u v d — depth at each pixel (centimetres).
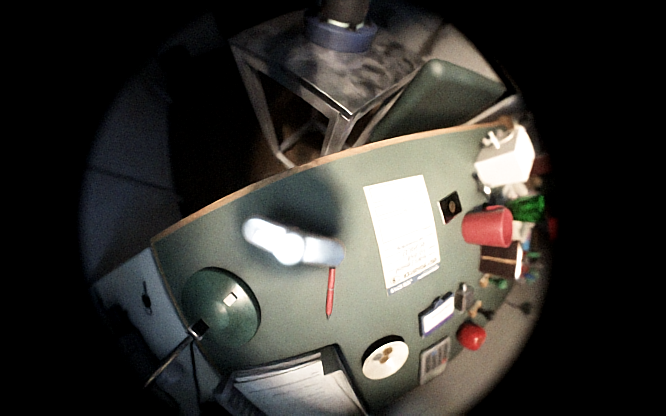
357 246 23.9
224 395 15.9
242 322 19.6
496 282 22.9
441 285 25.8
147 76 51.3
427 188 25.8
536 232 35.3
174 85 86.1
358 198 24.1
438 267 25.5
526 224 25.0
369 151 24.6
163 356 18.6
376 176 24.6
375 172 24.6
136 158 52.7
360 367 23.4
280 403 19.8
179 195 83.8
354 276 23.7
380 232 24.1
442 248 25.9
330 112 23.4
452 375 22.9
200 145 90.0
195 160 89.4
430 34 37.1
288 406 20.0
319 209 23.4
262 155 95.0
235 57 23.4
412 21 37.7
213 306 18.5
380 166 24.7
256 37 19.0
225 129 92.4
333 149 33.3
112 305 17.1
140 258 19.3
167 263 20.2
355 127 102.7
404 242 24.6
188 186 88.6
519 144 16.3
